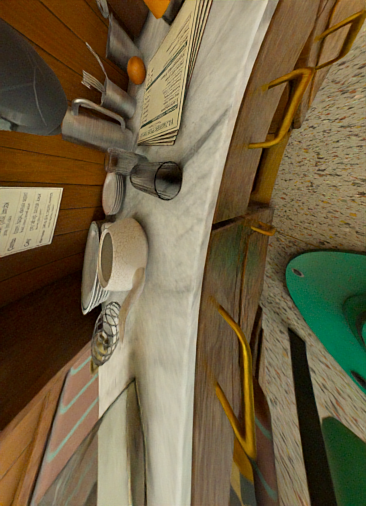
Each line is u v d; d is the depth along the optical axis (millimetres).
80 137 306
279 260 668
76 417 538
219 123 155
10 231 360
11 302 398
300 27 228
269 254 692
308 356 628
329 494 403
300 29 231
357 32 324
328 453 133
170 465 172
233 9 169
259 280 514
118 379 268
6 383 299
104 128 326
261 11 145
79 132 298
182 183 191
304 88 185
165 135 227
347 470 126
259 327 589
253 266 407
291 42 223
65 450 534
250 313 417
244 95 168
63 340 338
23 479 491
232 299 288
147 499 194
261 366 542
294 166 660
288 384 672
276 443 715
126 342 262
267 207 583
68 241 449
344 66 635
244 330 363
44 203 388
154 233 233
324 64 378
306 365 565
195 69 203
